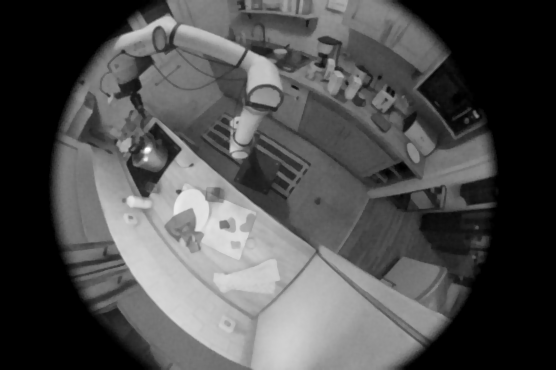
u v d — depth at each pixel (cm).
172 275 48.0
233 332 38.7
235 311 53.9
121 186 61.2
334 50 75.8
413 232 149.1
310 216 158.3
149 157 60.1
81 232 9.0
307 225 156.0
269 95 33.2
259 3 53.0
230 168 170.8
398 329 9.1
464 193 58.7
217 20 79.1
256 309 58.0
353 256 146.3
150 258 45.1
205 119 189.0
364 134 98.9
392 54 50.5
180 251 64.7
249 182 165.2
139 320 8.3
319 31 70.6
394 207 159.1
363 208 159.4
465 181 58.7
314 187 165.7
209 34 20.8
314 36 78.4
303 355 18.3
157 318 11.4
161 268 46.0
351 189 165.1
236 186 165.8
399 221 154.2
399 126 82.7
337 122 110.6
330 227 155.2
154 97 103.5
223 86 170.7
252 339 39.9
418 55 27.8
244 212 70.1
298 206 160.8
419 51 25.2
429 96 39.9
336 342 16.7
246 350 31.5
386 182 127.6
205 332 30.8
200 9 53.1
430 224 127.5
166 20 11.4
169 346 7.9
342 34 62.4
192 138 181.7
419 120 67.9
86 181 15.6
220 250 65.6
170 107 133.8
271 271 63.4
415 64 34.0
